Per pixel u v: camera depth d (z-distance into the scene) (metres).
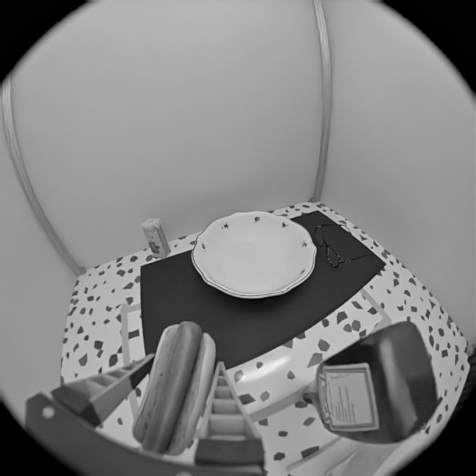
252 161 0.422
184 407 0.083
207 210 0.461
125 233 0.394
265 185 0.485
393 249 0.341
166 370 0.091
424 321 0.182
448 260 0.170
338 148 0.419
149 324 0.272
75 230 0.316
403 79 0.113
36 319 0.154
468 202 0.096
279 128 0.385
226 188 0.443
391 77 0.138
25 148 0.129
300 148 0.447
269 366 0.210
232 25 0.160
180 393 0.082
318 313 0.268
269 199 0.523
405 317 0.210
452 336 0.111
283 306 0.290
